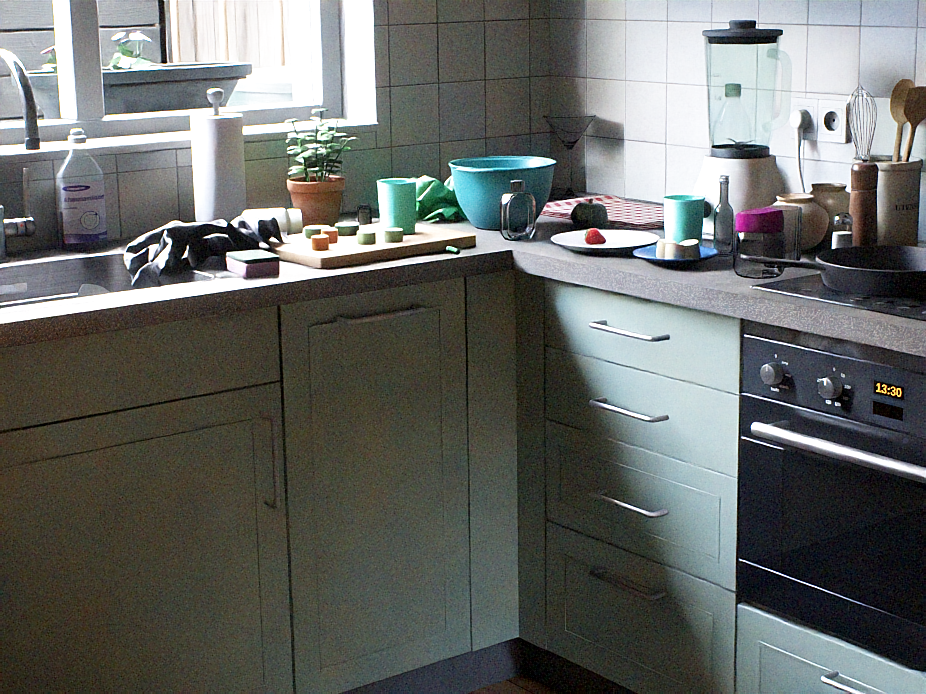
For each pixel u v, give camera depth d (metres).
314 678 3.077
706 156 3.166
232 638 2.954
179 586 2.871
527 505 3.279
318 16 3.663
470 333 3.162
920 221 3.139
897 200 3.021
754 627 2.828
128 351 2.739
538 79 3.894
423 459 3.145
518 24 3.832
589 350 3.063
